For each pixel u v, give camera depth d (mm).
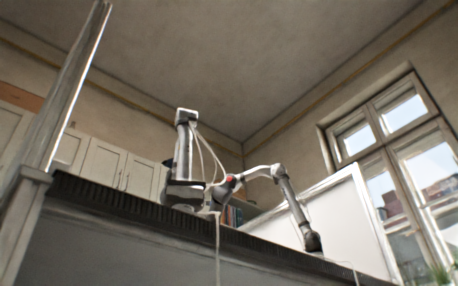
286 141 3707
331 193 1825
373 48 3203
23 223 563
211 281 1102
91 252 872
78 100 3029
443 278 2026
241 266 868
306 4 2932
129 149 3124
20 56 2865
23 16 2927
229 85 3630
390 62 2971
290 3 2920
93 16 931
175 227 709
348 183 1762
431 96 2700
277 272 913
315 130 3402
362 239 1574
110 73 3447
